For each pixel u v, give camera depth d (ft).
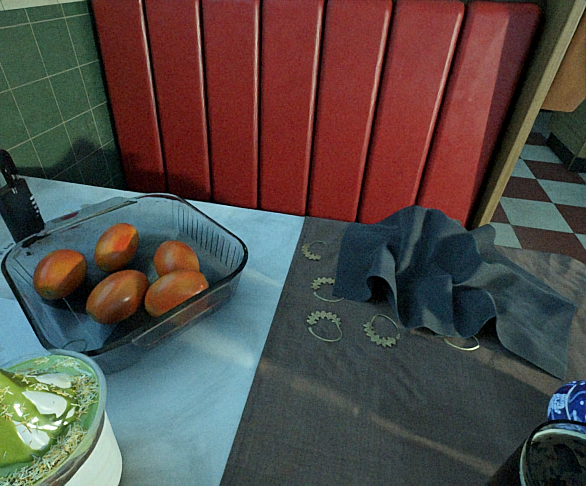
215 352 1.260
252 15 2.760
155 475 0.957
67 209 1.939
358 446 1.025
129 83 3.236
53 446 0.697
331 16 2.652
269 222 1.894
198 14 2.857
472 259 1.459
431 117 2.847
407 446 1.029
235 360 1.237
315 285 1.519
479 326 1.301
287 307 1.429
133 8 2.914
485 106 2.728
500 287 1.525
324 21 2.769
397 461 0.997
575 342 1.333
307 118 3.056
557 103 2.838
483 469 0.987
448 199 3.141
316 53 2.805
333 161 3.192
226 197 3.611
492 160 3.032
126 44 3.069
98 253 1.454
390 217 1.929
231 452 1.003
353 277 1.568
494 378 1.207
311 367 1.221
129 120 3.418
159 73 3.133
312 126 3.112
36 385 0.707
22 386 0.678
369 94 2.858
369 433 1.054
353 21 2.637
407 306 1.416
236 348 1.276
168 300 1.255
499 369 1.234
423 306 1.372
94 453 0.774
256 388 1.155
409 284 1.525
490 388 1.178
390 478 0.964
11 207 1.567
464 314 1.399
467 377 1.207
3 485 0.634
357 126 2.999
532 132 9.991
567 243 5.982
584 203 7.022
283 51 2.836
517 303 1.451
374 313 1.417
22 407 0.668
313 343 1.297
